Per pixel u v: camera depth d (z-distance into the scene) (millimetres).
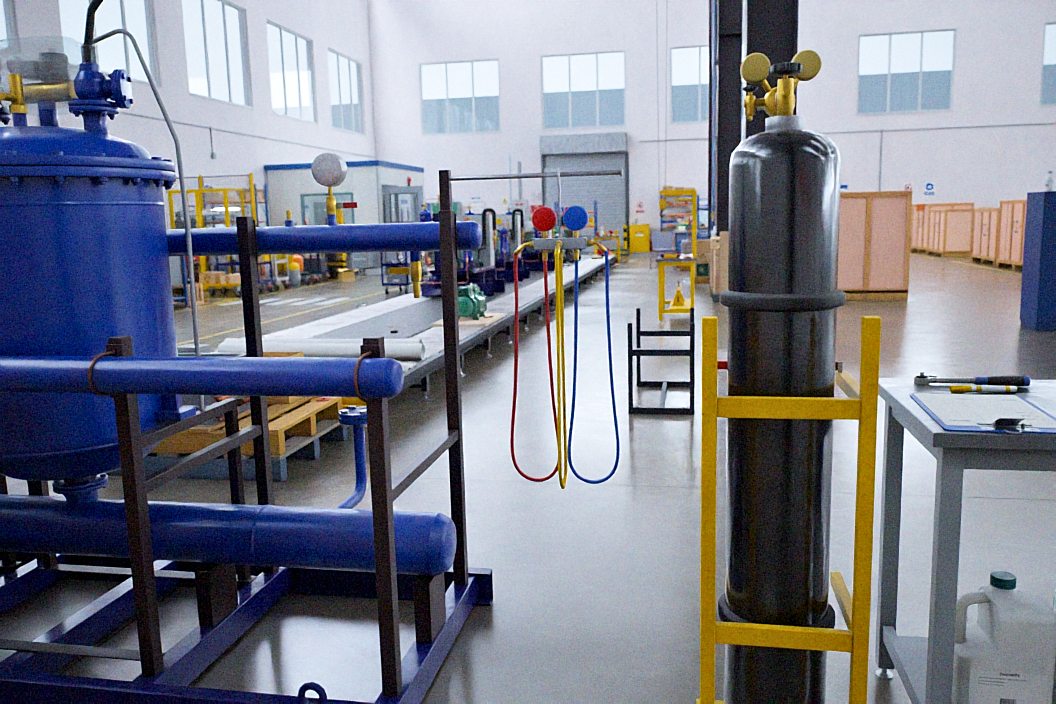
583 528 3298
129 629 2568
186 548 2320
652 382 5972
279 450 3989
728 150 13751
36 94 2293
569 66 26804
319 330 7504
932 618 1693
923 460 4064
